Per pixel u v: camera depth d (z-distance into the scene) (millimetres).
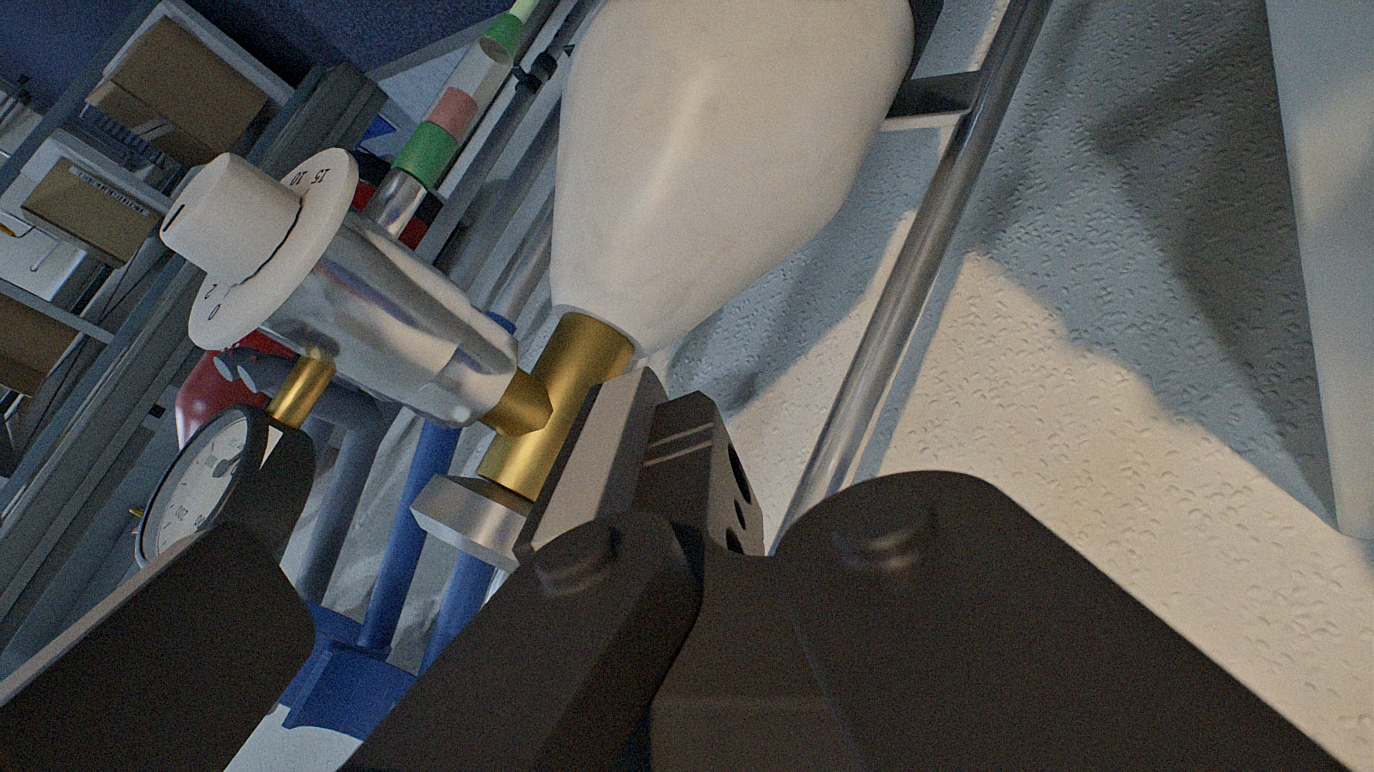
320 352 234
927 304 500
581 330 306
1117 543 361
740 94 285
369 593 731
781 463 508
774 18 288
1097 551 365
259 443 217
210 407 847
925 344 485
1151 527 356
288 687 538
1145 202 442
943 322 485
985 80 374
